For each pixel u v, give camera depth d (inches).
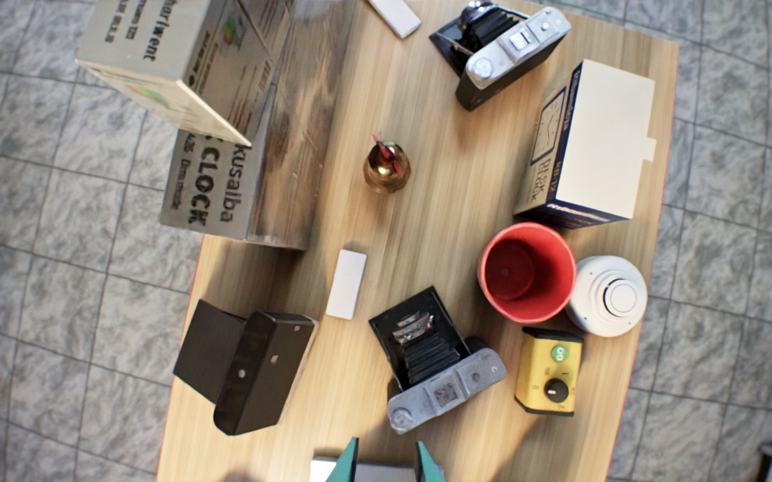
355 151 22.21
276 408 19.75
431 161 22.18
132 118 58.98
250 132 11.84
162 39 7.82
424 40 22.52
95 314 57.53
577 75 17.08
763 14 59.93
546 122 20.09
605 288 19.71
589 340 21.69
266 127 12.32
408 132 22.26
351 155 22.20
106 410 56.82
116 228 58.15
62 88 59.27
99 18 7.85
